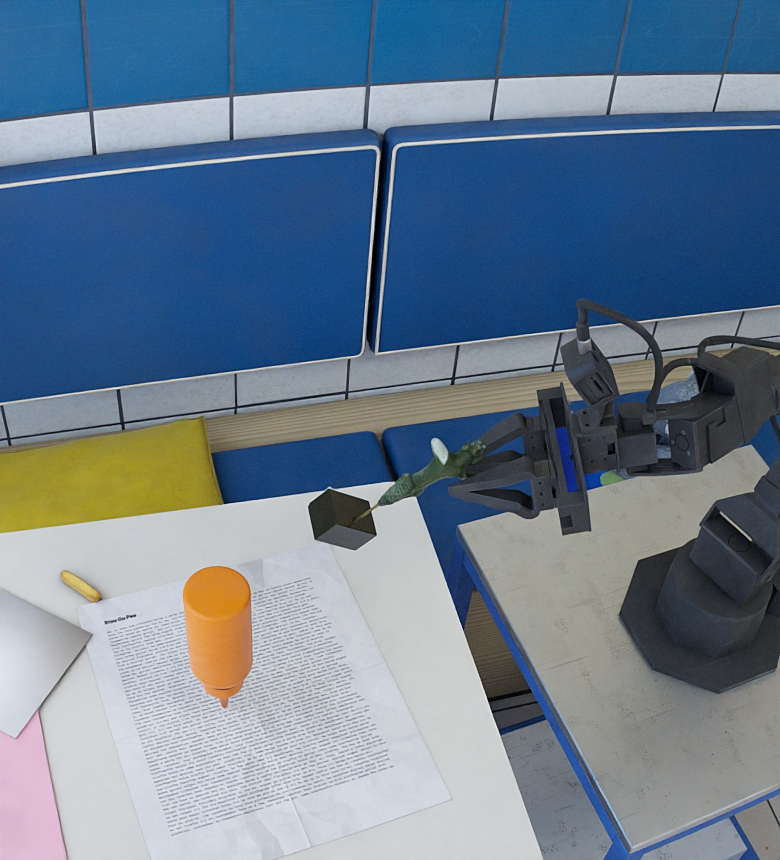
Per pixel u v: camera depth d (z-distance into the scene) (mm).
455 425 1921
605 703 1237
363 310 1830
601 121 1709
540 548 1394
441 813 1099
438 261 1798
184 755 1125
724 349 2207
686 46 1693
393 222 1721
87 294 1660
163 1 1432
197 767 1117
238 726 1156
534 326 1955
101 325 1707
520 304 1910
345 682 1205
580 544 1402
